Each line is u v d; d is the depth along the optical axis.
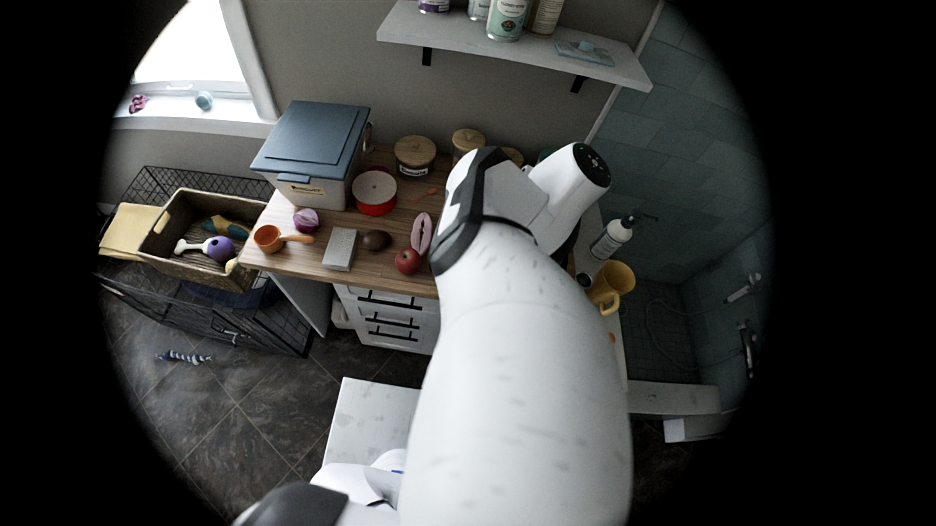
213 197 1.036
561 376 0.117
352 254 0.809
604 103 0.827
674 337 1.409
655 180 1.013
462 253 0.212
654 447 1.393
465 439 0.102
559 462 0.090
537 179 0.412
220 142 1.157
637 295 1.519
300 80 0.896
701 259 1.349
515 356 0.126
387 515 0.143
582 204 0.363
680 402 1.138
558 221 0.359
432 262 0.232
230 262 0.963
